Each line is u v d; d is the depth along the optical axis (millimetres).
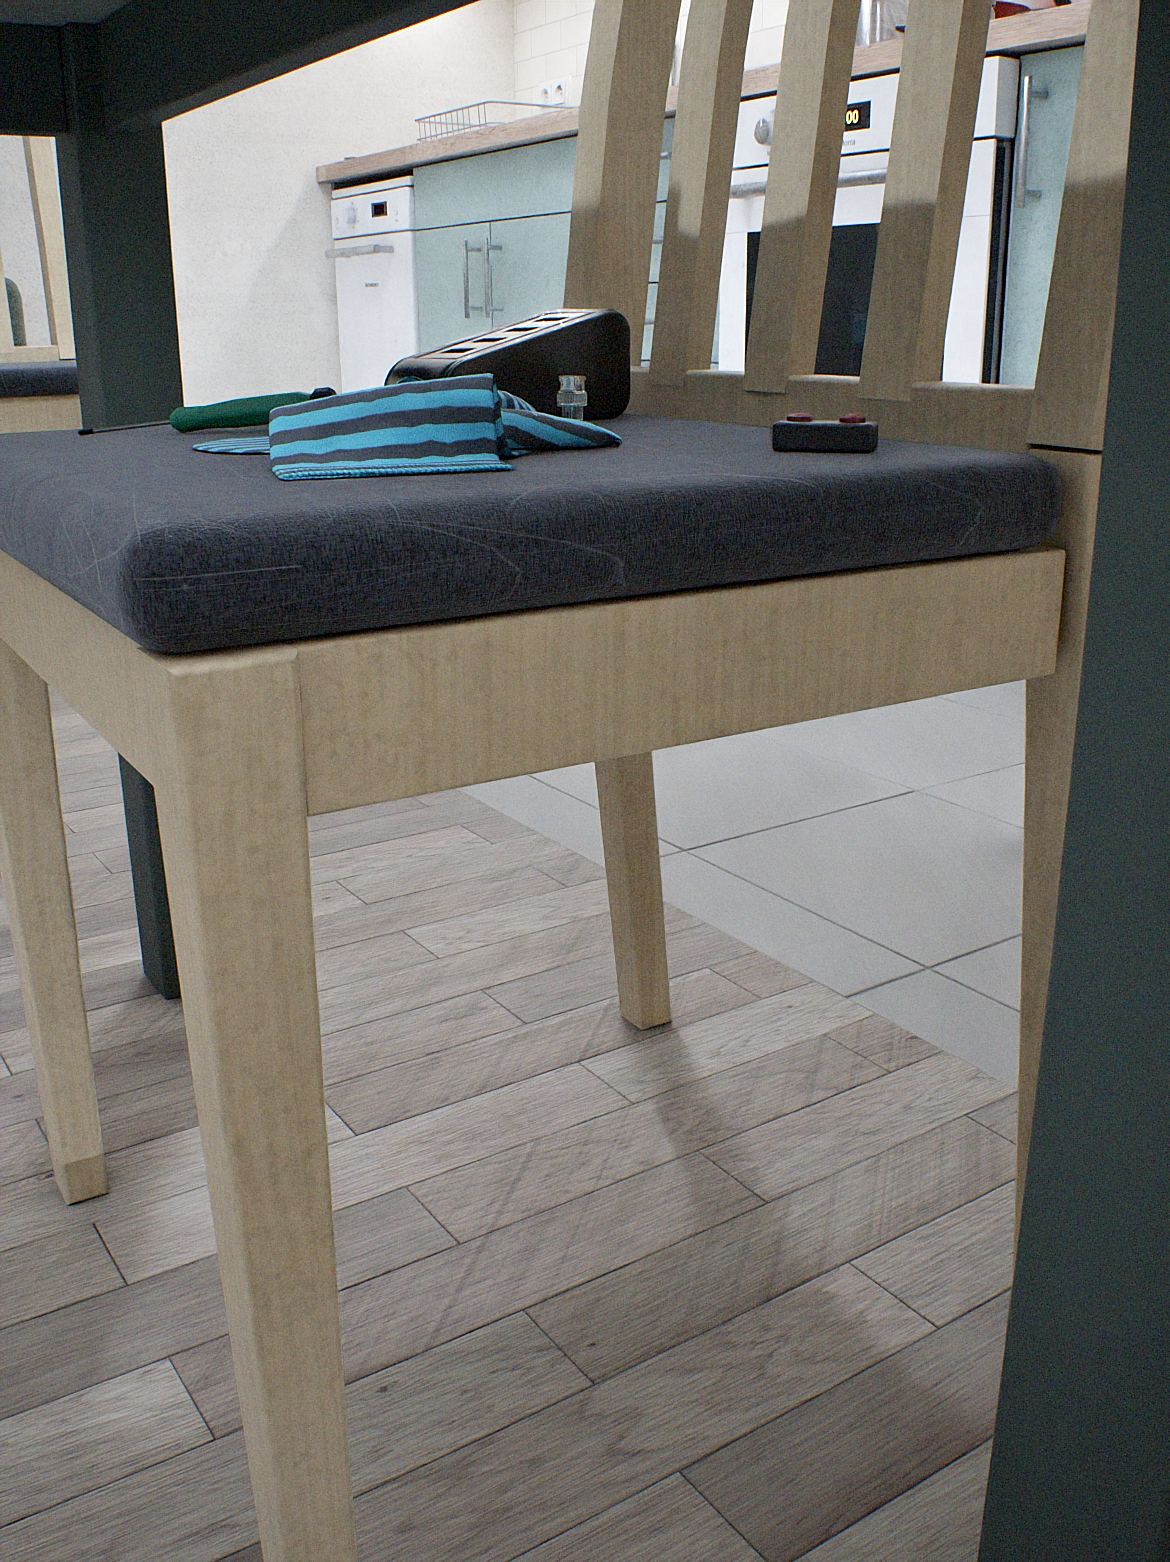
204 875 420
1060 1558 393
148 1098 979
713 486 492
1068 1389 380
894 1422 684
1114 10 550
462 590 445
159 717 416
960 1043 1049
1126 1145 349
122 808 1566
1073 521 595
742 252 2369
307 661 427
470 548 441
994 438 622
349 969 1175
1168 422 304
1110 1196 356
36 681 765
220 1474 654
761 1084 995
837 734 1827
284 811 429
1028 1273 385
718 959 1190
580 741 488
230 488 473
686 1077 1005
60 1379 713
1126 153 551
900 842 1451
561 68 3715
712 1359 729
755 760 1722
